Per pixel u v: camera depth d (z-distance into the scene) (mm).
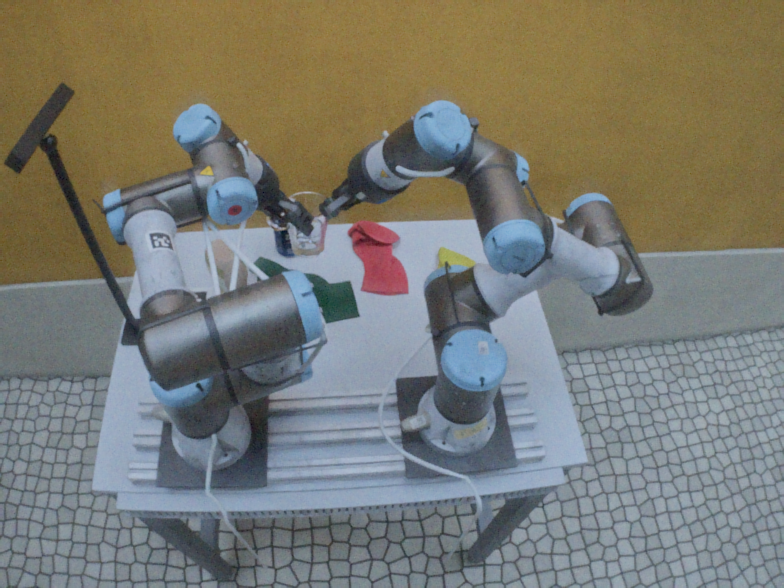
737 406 1931
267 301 507
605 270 625
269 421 907
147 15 957
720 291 1894
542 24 1062
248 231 1195
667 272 1762
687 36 1082
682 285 1833
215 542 1379
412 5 1015
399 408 893
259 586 1494
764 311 2062
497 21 1054
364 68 1120
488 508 1472
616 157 1368
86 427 1791
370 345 1015
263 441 845
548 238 553
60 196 1278
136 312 1040
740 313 2045
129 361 966
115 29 966
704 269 1772
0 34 912
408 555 1582
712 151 1365
